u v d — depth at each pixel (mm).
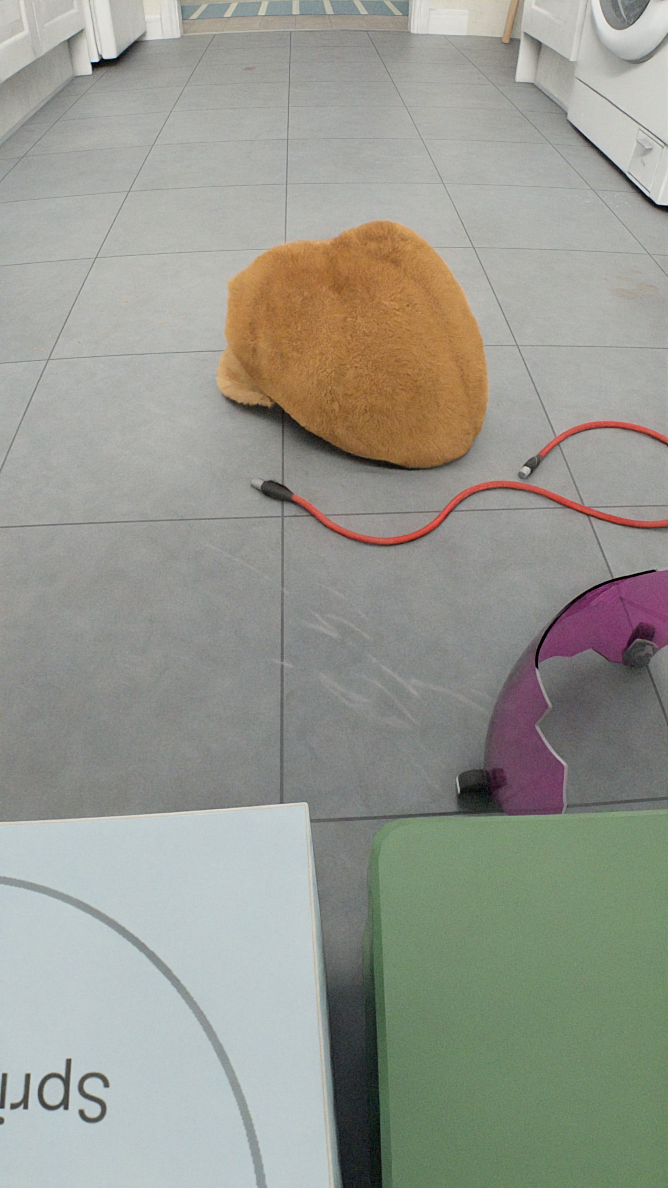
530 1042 203
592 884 235
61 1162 107
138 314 866
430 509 638
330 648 536
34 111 1582
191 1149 109
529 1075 197
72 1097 114
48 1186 104
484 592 575
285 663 527
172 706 502
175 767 471
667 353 826
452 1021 207
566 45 1381
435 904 231
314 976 129
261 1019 124
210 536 612
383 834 247
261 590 573
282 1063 119
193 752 479
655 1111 188
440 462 673
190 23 2520
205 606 562
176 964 130
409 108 1540
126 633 543
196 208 1101
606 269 974
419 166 1249
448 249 999
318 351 574
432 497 648
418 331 585
